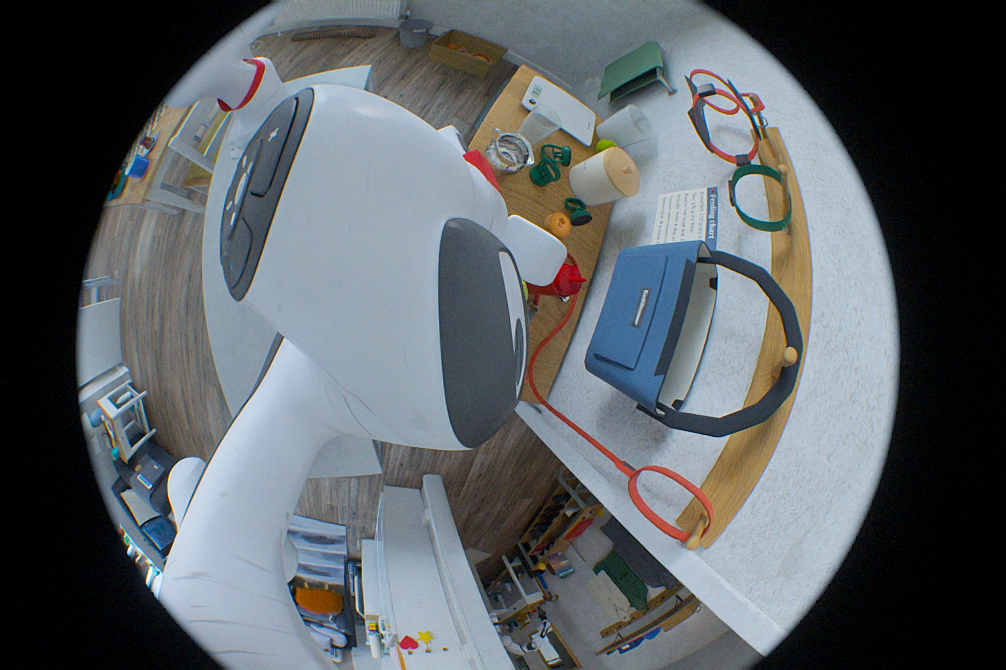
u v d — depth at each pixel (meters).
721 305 0.257
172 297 0.502
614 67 0.385
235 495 0.053
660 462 0.301
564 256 0.220
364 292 0.053
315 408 0.103
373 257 0.051
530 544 2.284
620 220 0.505
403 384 0.071
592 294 0.564
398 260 0.058
